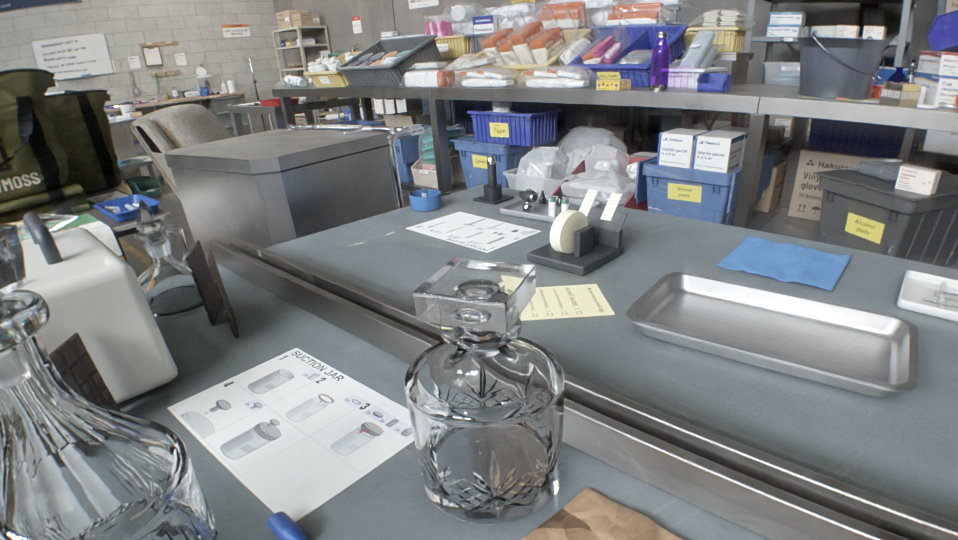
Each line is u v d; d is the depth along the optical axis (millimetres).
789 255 828
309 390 545
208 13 6993
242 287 805
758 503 342
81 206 1745
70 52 5878
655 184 2149
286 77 3651
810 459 418
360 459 446
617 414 444
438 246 944
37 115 1587
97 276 466
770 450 433
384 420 495
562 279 786
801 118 2252
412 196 1147
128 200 1780
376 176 1388
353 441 469
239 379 567
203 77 6845
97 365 483
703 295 709
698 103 1851
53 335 445
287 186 1151
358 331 636
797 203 2297
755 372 542
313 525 379
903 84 1417
